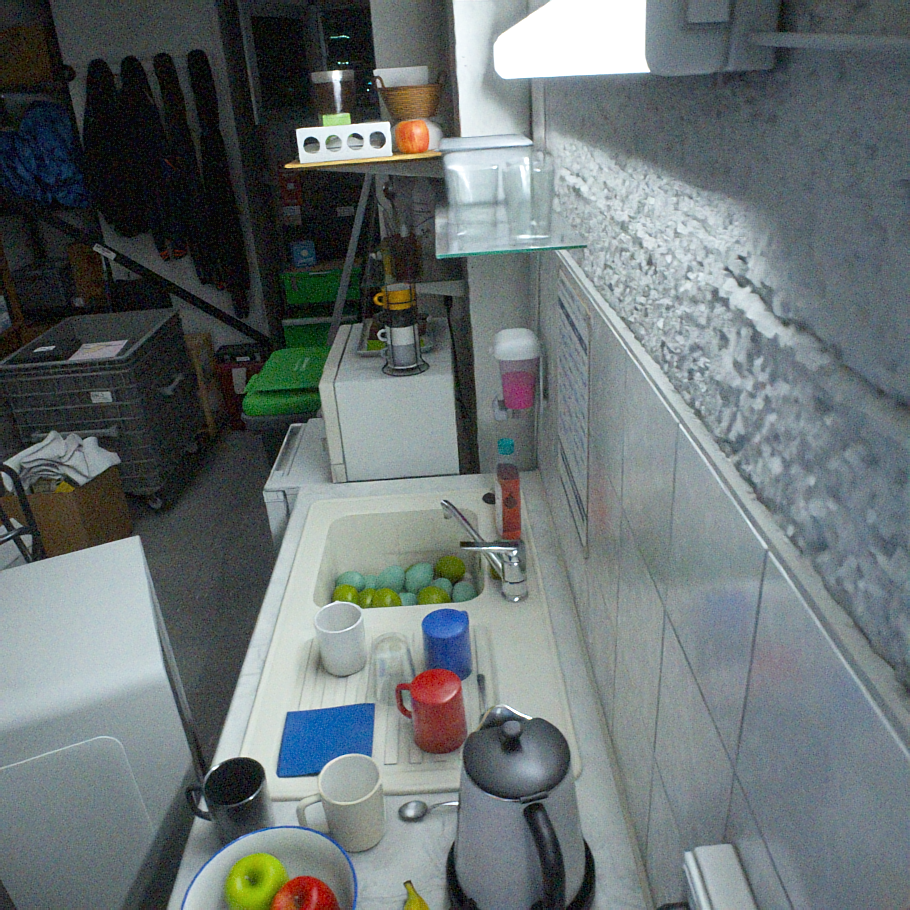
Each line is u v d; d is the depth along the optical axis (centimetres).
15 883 136.1
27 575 160.6
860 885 38.4
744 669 54.2
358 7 392.0
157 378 358.1
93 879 142.9
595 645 120.0
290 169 442.4
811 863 44.3
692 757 69.0
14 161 387.8
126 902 148.3
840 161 38.9
